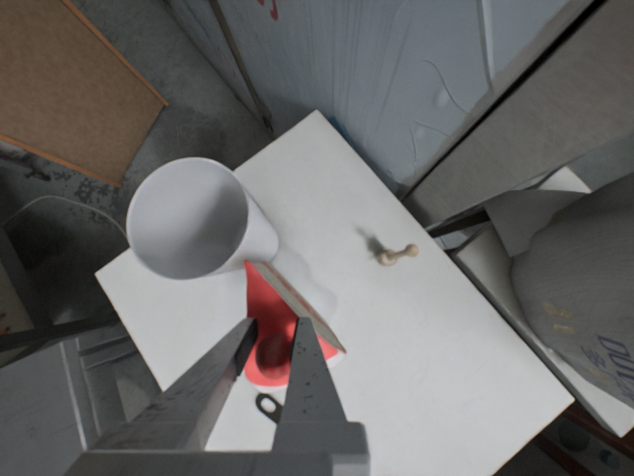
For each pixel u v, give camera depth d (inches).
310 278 11.73
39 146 30.63
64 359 10.34
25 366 10.35
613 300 6.30
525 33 4.24
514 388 10.52
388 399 10.70
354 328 11.26
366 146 12.08
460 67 5.58
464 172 7.66
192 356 11.43
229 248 11.55
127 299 12.03
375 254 11.76
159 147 43.70
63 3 27.66
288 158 12.81
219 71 35.75
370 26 6.99
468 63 5.38
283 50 12.87
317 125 13.03
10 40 25.23
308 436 2.72
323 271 11.76
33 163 44.49
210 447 10.76
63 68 29.87
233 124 43.68
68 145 33.41
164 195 7.28
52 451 9.74
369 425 10.57
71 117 32.51
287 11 10.10
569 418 15.87
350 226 12.05
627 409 10.01
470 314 11.10
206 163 6.70
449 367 10.78
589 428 14.45
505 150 6.01
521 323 10.74
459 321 11.07
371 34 7.15
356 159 12.60
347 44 8.32
